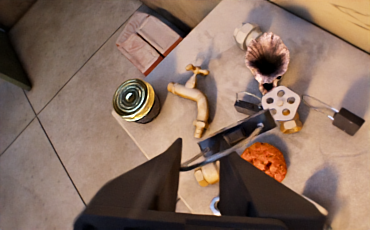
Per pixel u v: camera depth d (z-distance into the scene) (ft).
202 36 1.906
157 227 0.225
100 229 0.229
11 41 6.809
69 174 4.531
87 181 4.337
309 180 1.340
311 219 0.237
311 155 1.377
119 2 5.592
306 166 1.368
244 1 1.873
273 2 1.793
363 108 1.353
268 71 1.584
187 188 1.572
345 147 1.326
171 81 1.874
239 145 0.400
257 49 1.396
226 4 1.924
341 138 1.348
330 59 1.505
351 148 1.314
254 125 0.571
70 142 4.767
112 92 4.779
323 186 1.306
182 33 4.629
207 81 1.765
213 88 1.731
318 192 1.306
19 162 5.119
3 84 6.263
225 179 0.401
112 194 0.265
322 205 1.280
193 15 3.425
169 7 3.997
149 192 0.273
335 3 1.348
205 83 1.766
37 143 5.095
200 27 1.941
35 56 6.120
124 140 4.329
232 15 1.870
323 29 1.605
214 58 1.805
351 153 1.307
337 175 1.298
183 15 3.779
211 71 1.780
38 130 5.208
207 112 1.601
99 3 5.855
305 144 1.406
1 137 5.606
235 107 1.539
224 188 0.406
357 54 1.455
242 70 1.696
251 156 1.423
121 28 5.275
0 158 5.388
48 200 4.519
